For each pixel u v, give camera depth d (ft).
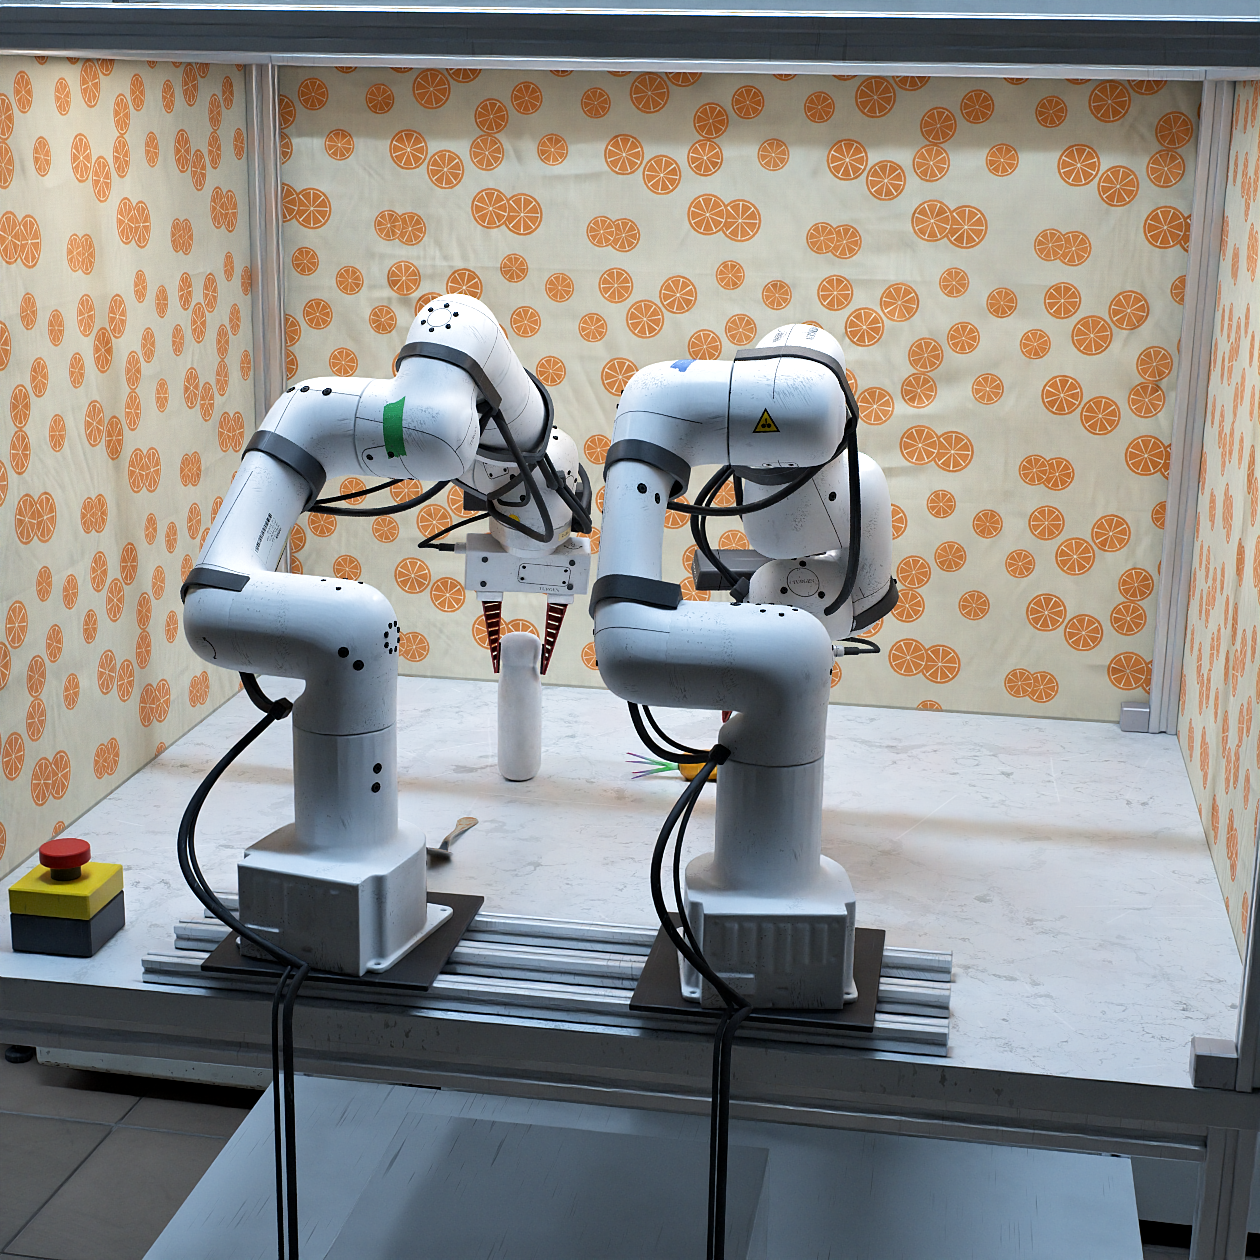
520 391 5.699
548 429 5.825
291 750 6.982
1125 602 7.330
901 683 7.547
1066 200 7.018
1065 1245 7.116
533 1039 4.973
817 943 4.837
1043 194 7.026
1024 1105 4.795
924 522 7.382
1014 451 7.263
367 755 5.066
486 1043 4.998
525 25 4.368
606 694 7.693
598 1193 6.519
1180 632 7.226
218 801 6.475
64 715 6.146
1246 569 5.768
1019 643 7.434
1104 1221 7.272
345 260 7.507
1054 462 7.248
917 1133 4.896
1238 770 5.680
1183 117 6.885
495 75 7.244
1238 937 5.483
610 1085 5.026
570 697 7.647
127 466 6.494
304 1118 7.893
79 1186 8.812
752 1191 6.548
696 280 7.304
